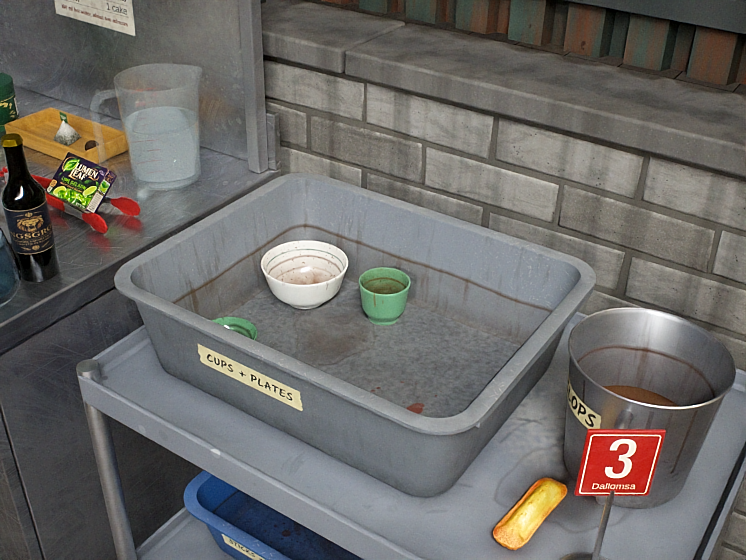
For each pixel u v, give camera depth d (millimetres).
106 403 993
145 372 1047
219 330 903
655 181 1143
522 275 1072
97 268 1187
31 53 1693
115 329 1263
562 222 1250
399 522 858
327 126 1420
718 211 1112
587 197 1210
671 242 1168
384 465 878
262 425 973
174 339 982
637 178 1156
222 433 960
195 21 1393
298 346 1089
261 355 869
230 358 933
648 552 830
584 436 860
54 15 1588
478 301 1120
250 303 1167
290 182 1204
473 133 1269
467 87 1216
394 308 1106
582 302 972
